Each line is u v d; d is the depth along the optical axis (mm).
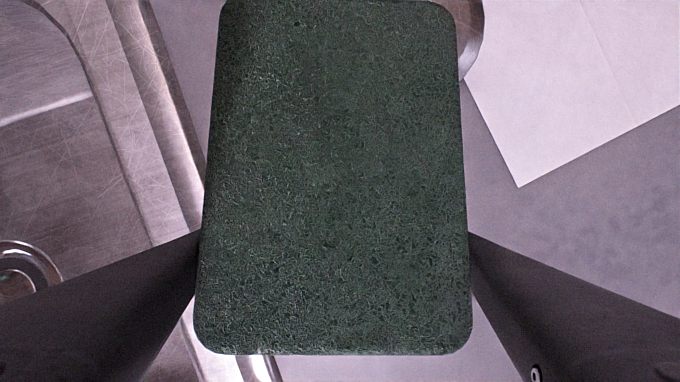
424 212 120
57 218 428
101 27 220
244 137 122
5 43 286
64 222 428
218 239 115
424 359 241
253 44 129
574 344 73
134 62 221
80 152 420
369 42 132
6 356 64
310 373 243
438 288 116
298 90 127
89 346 69
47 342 68
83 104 415
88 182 424
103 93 224
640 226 231
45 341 68
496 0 218
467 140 227
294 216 118
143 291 89
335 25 133
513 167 228
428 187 122
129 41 220
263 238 116
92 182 424
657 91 223
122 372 75
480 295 110
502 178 229
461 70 217
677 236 232
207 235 115
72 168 422
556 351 74
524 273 101
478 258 115
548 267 105
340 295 114
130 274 95
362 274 115
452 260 118
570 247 233
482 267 110
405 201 121
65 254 432
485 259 112
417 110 128
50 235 430
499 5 219
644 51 220
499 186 230
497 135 226
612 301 87
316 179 121
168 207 230
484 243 123
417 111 128
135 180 229
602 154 227
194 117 227
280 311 112
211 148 121
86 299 83
